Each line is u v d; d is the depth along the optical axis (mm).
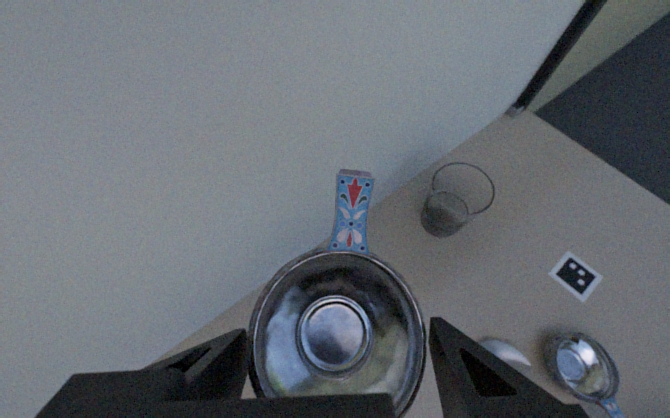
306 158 252
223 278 324
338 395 65
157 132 150
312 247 433
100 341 263
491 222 448
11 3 90
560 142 511
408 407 108
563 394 346
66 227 158
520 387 86
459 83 331
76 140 130
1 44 95
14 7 91
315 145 246
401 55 228
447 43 256
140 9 110
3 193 127
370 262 135
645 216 443
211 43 135
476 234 440
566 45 426
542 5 316
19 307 178
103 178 151
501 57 350
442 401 108
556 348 340
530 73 466
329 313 140
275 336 130
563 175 481
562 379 328
